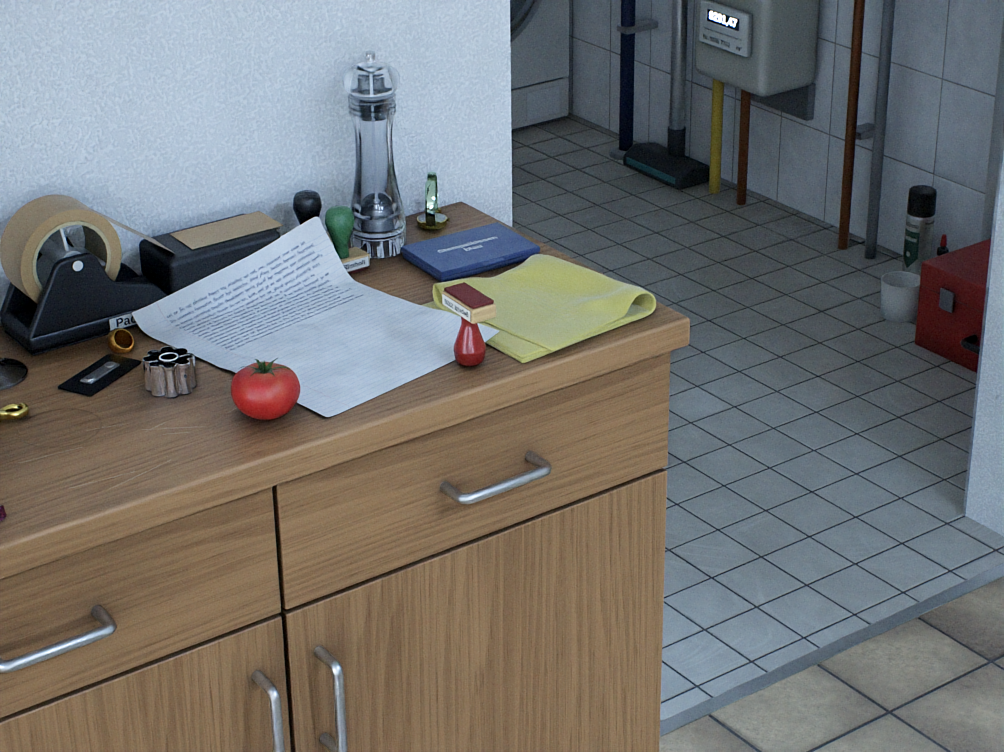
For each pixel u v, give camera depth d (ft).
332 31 6.636
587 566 6.471
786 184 14.528
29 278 5.989
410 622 6.097
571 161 15.476
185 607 5.569
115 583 5.399
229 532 5.564
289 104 6.640
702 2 13.834
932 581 10.033
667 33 15.174
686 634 9.639
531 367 5.943
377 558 5.924
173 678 5.634
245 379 5.575
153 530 5.410
